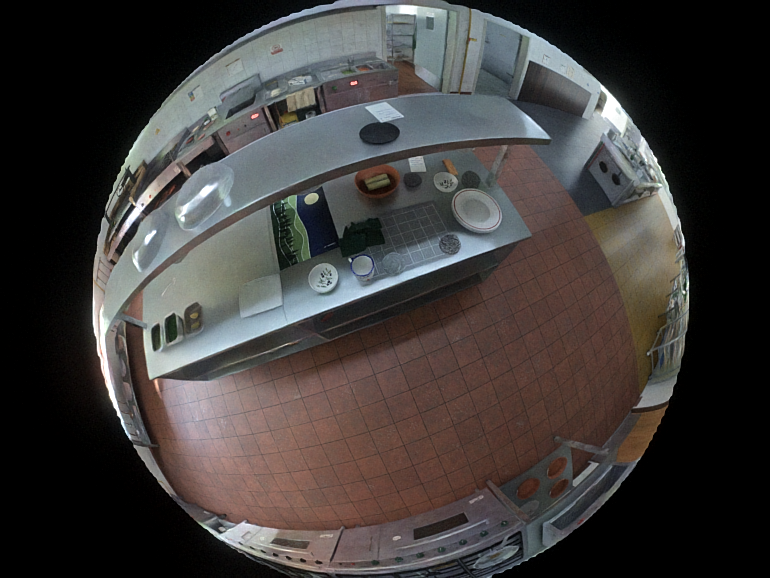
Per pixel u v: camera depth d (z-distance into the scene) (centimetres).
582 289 192.6
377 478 150.7
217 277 101.7
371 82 178.7
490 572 39.7
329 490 146.1
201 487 128.1
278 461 152.3
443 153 121.9
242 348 131.0
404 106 65.1
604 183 228.3
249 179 56.3
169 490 80.4
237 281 100.8
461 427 162.4
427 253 103.1
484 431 160.5
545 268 198.6
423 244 104.4
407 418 165.6
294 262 102.9
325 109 214.7
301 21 79.7
